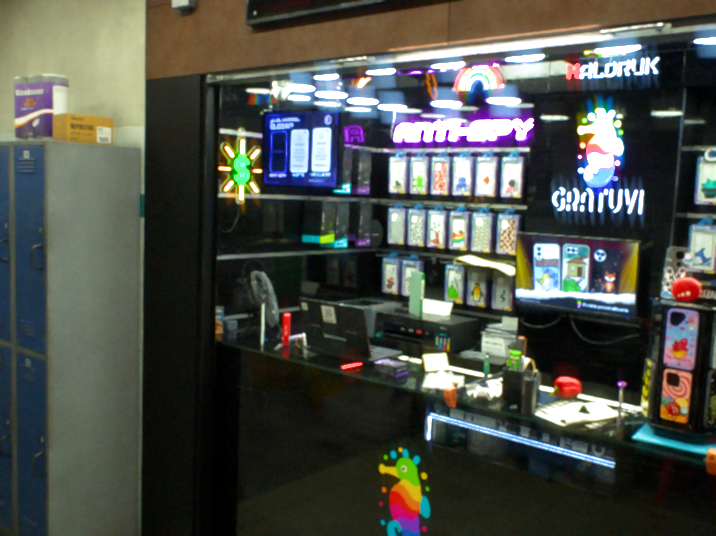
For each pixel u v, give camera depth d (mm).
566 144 3205
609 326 3129
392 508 2484
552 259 3185
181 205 2946
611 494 2014
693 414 1914
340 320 2708
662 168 2950
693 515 1852
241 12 2646
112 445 3145
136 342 3186
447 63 2363
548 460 2259
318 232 3611
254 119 3358
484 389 2288
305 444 2738
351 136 3913
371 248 4082
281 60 2529
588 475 2116
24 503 3080
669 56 2908
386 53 2241
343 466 2620
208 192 2908
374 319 3780
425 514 2396
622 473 1964
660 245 2973
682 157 2952
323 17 2393
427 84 3654
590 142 3113
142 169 3106
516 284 3317
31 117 3146
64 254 2881
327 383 2646
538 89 3275
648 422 2003
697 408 1907
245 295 3118
